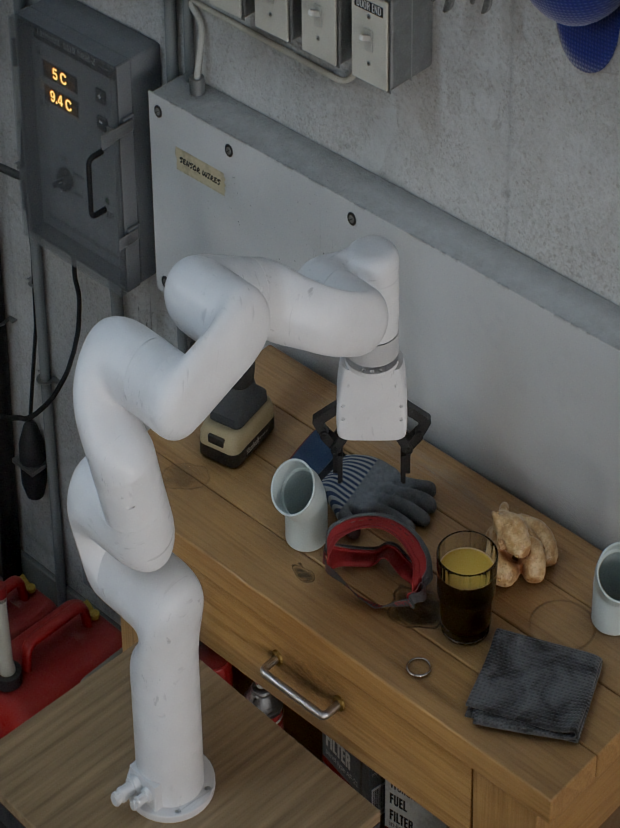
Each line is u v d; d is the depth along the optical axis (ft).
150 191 12.376
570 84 10.037
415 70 10.525
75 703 10.390
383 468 10.808
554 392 10.387
